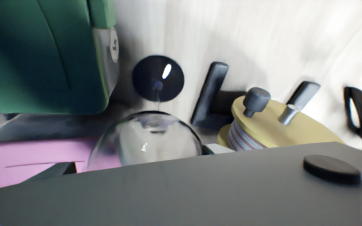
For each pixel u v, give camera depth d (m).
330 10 0.223
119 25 0.217
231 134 0.222
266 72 0.258
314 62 0.254
